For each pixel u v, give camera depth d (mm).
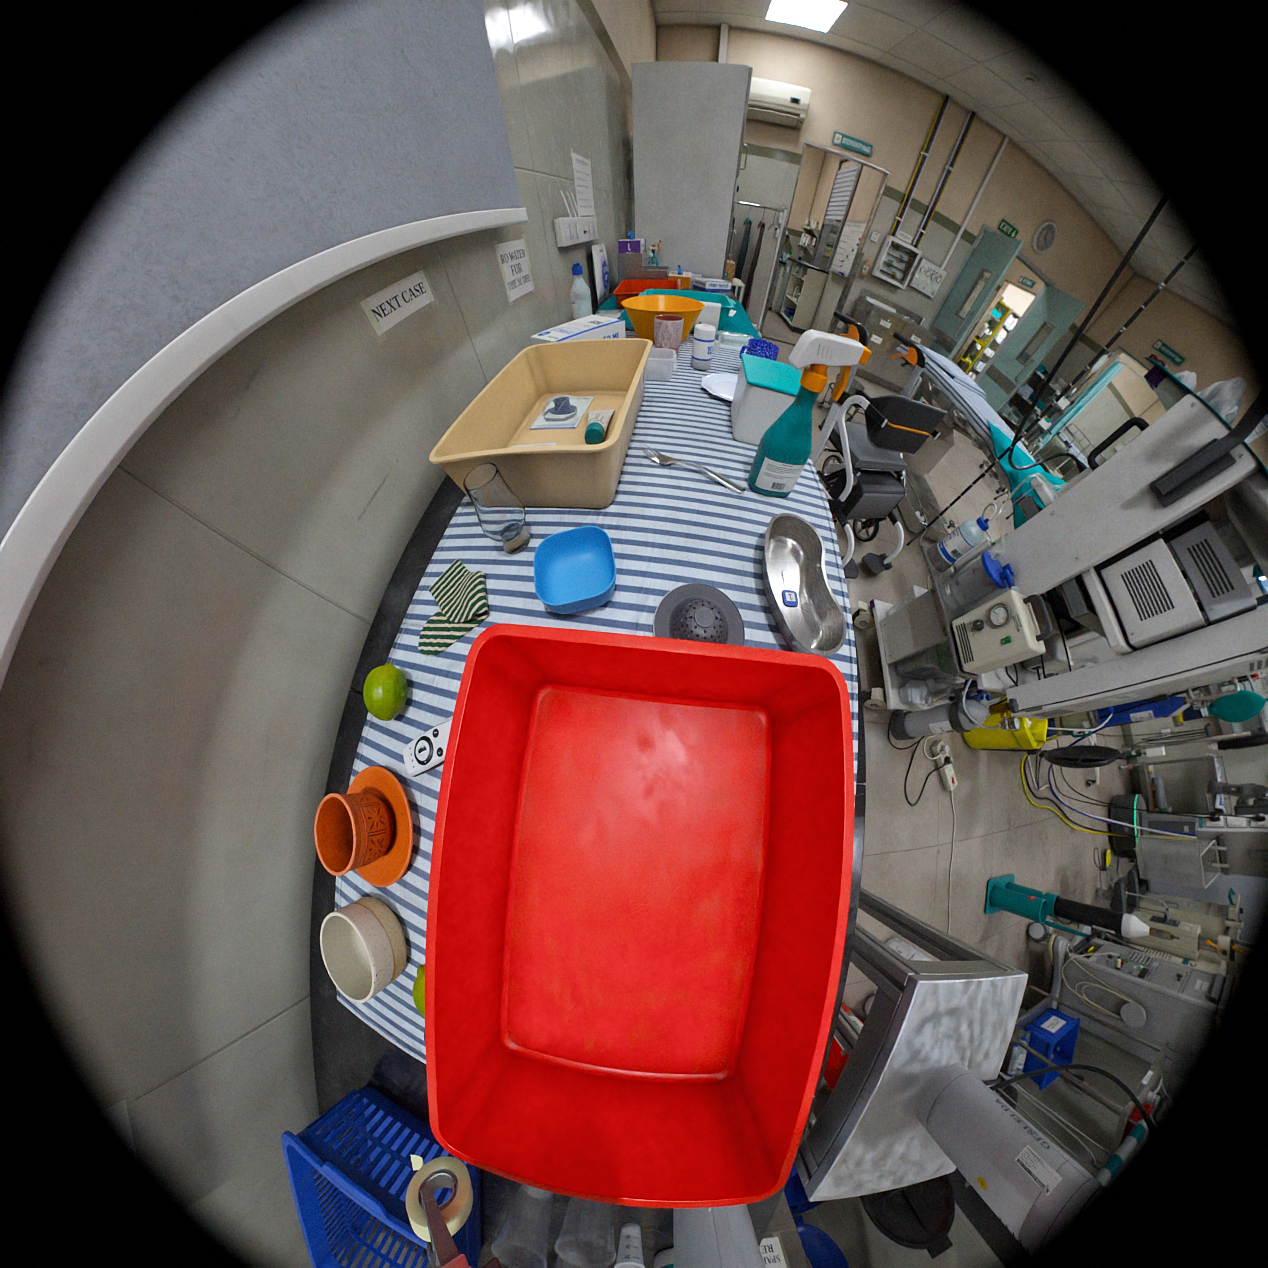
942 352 1592
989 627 439
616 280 1062
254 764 162
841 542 1384
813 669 185
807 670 188
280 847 177
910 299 1490
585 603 287
